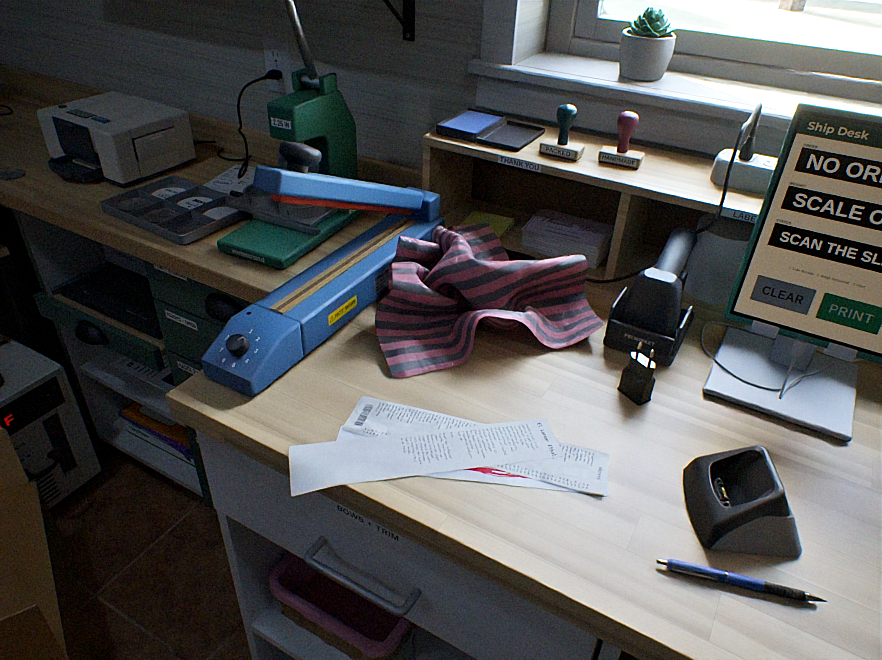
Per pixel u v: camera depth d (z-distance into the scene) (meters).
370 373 0.809
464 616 0.692
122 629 1.467
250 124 1.499
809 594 0.570
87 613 1.495
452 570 0.662
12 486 1.440
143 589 1.549
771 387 0.791
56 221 1.272
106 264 1.606
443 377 0.808
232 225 1.231
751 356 0.847
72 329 1.503
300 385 0.786
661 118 1.029
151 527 1.692
